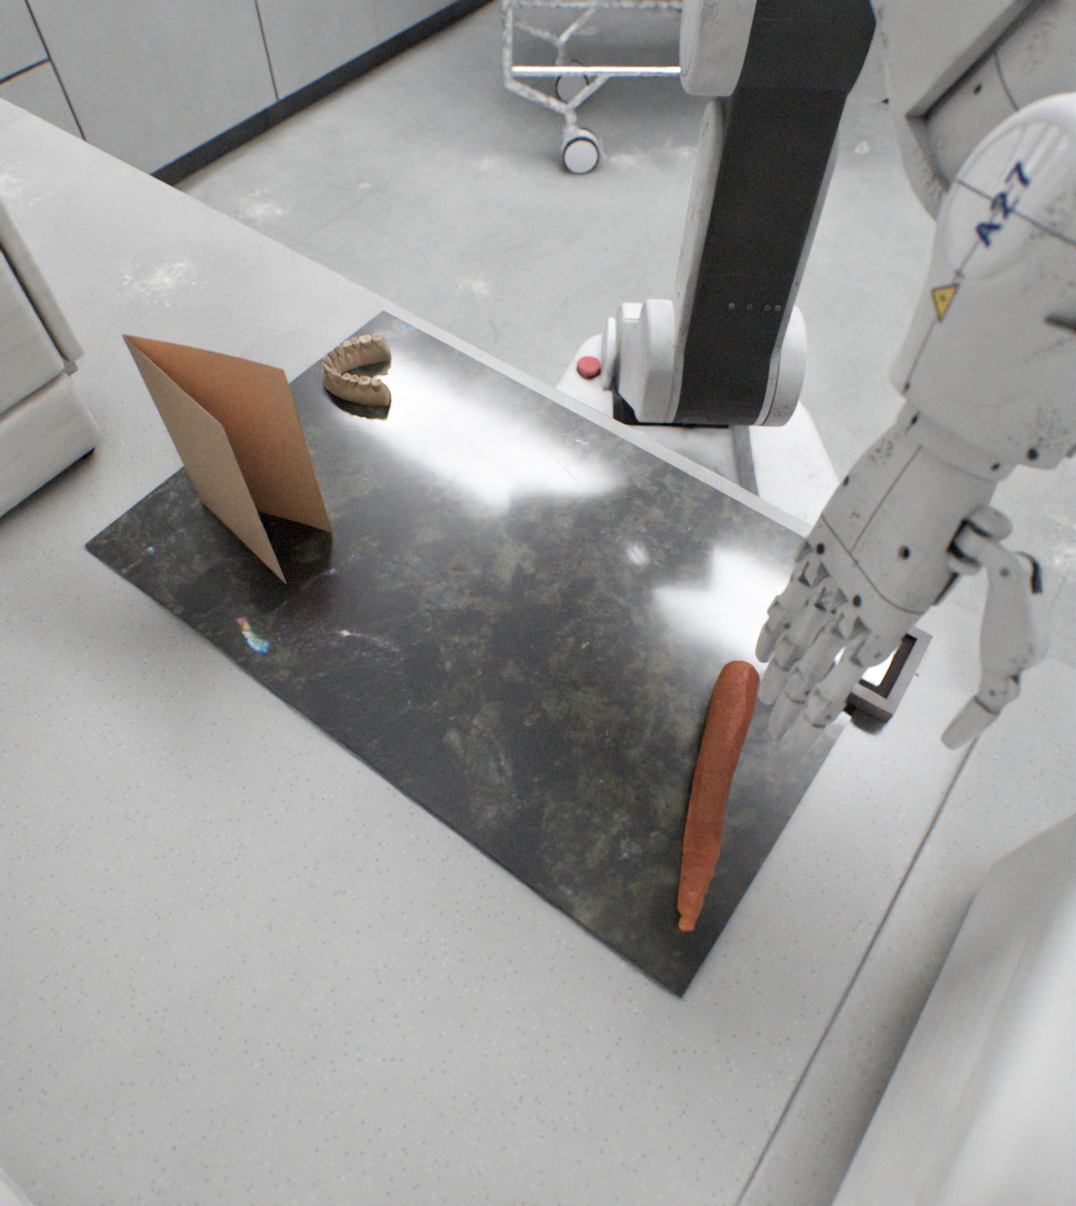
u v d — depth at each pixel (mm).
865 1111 427
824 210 2361
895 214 2359
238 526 583
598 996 454
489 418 671
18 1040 437
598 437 662
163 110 2158
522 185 2395
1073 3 290
